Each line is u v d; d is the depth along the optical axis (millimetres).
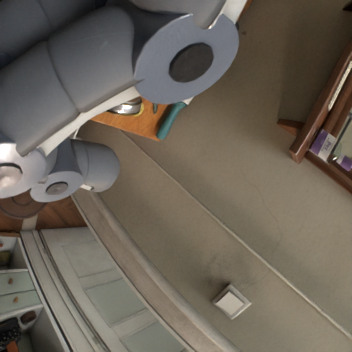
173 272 621
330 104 353
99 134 874
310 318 392
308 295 408
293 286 427
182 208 625
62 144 59
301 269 431
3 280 980
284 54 492
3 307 866
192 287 582
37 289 1112
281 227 473
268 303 460
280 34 497
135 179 734
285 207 473
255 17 540
